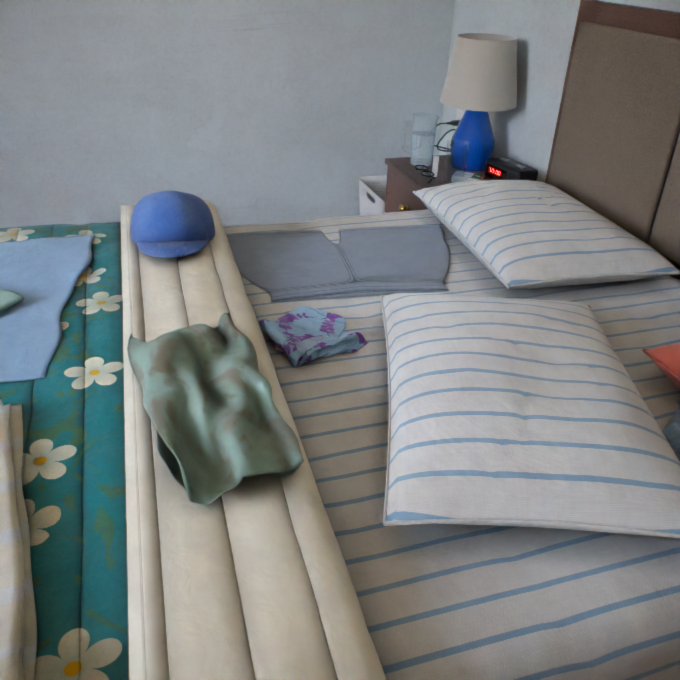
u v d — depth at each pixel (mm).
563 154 1976
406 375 1053
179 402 938
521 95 2228
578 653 775
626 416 953
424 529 908
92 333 1249
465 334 1124
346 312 1417
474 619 784
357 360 1254
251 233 1746
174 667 654
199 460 867
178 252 1439
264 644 680
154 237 1478
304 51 2496
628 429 928
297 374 1207
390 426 1002
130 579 740
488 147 2249
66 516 869
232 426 888
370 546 879
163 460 824
